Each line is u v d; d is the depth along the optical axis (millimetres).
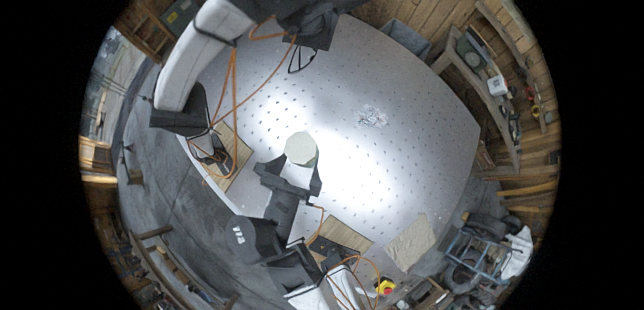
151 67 1590
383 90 587
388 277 473
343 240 490
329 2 118
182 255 1131
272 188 240
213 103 577
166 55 1598
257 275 1163
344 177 538
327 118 567
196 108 197
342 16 655
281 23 139
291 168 542
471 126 574
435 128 568
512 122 533
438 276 1117
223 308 733
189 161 1326
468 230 1058
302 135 311
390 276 474
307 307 137
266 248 165
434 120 573
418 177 538
